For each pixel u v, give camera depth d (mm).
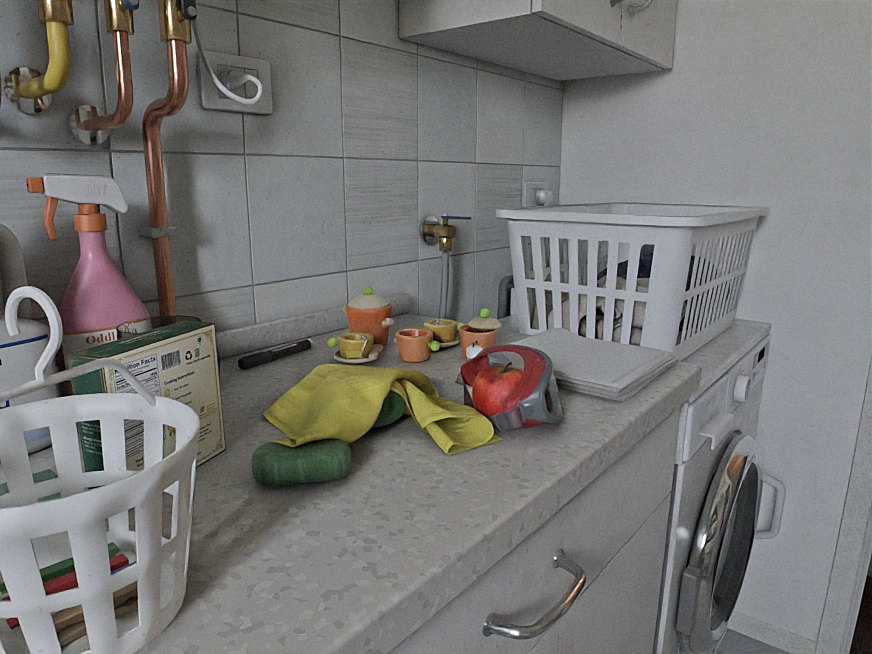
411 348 885
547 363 649
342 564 422
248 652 340
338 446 540
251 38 889
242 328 934
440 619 477
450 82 1256
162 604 377
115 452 426
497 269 1496
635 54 1255
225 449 600
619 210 1504
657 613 1026
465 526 470
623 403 731
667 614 1024
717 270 1122
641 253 1412
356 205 1103
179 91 701
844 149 1259
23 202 693
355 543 447
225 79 845
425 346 890
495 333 901
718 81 1389
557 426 663
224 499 508
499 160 1435
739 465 1123
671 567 997
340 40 1019
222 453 595
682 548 1031
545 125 1574
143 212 805
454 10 1034
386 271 1190
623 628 863
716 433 972
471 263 1408
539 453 597
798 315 1373
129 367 479
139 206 800
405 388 655
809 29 1257
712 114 1411
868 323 1288
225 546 442
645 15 1245
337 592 393
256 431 648
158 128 761
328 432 550
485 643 541
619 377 762
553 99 1587
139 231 798
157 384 509
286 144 966
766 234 1385
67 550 418
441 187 1283
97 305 675
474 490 525
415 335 926
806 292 1355
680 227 926
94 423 472
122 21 632
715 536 1056
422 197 1240
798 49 1277
